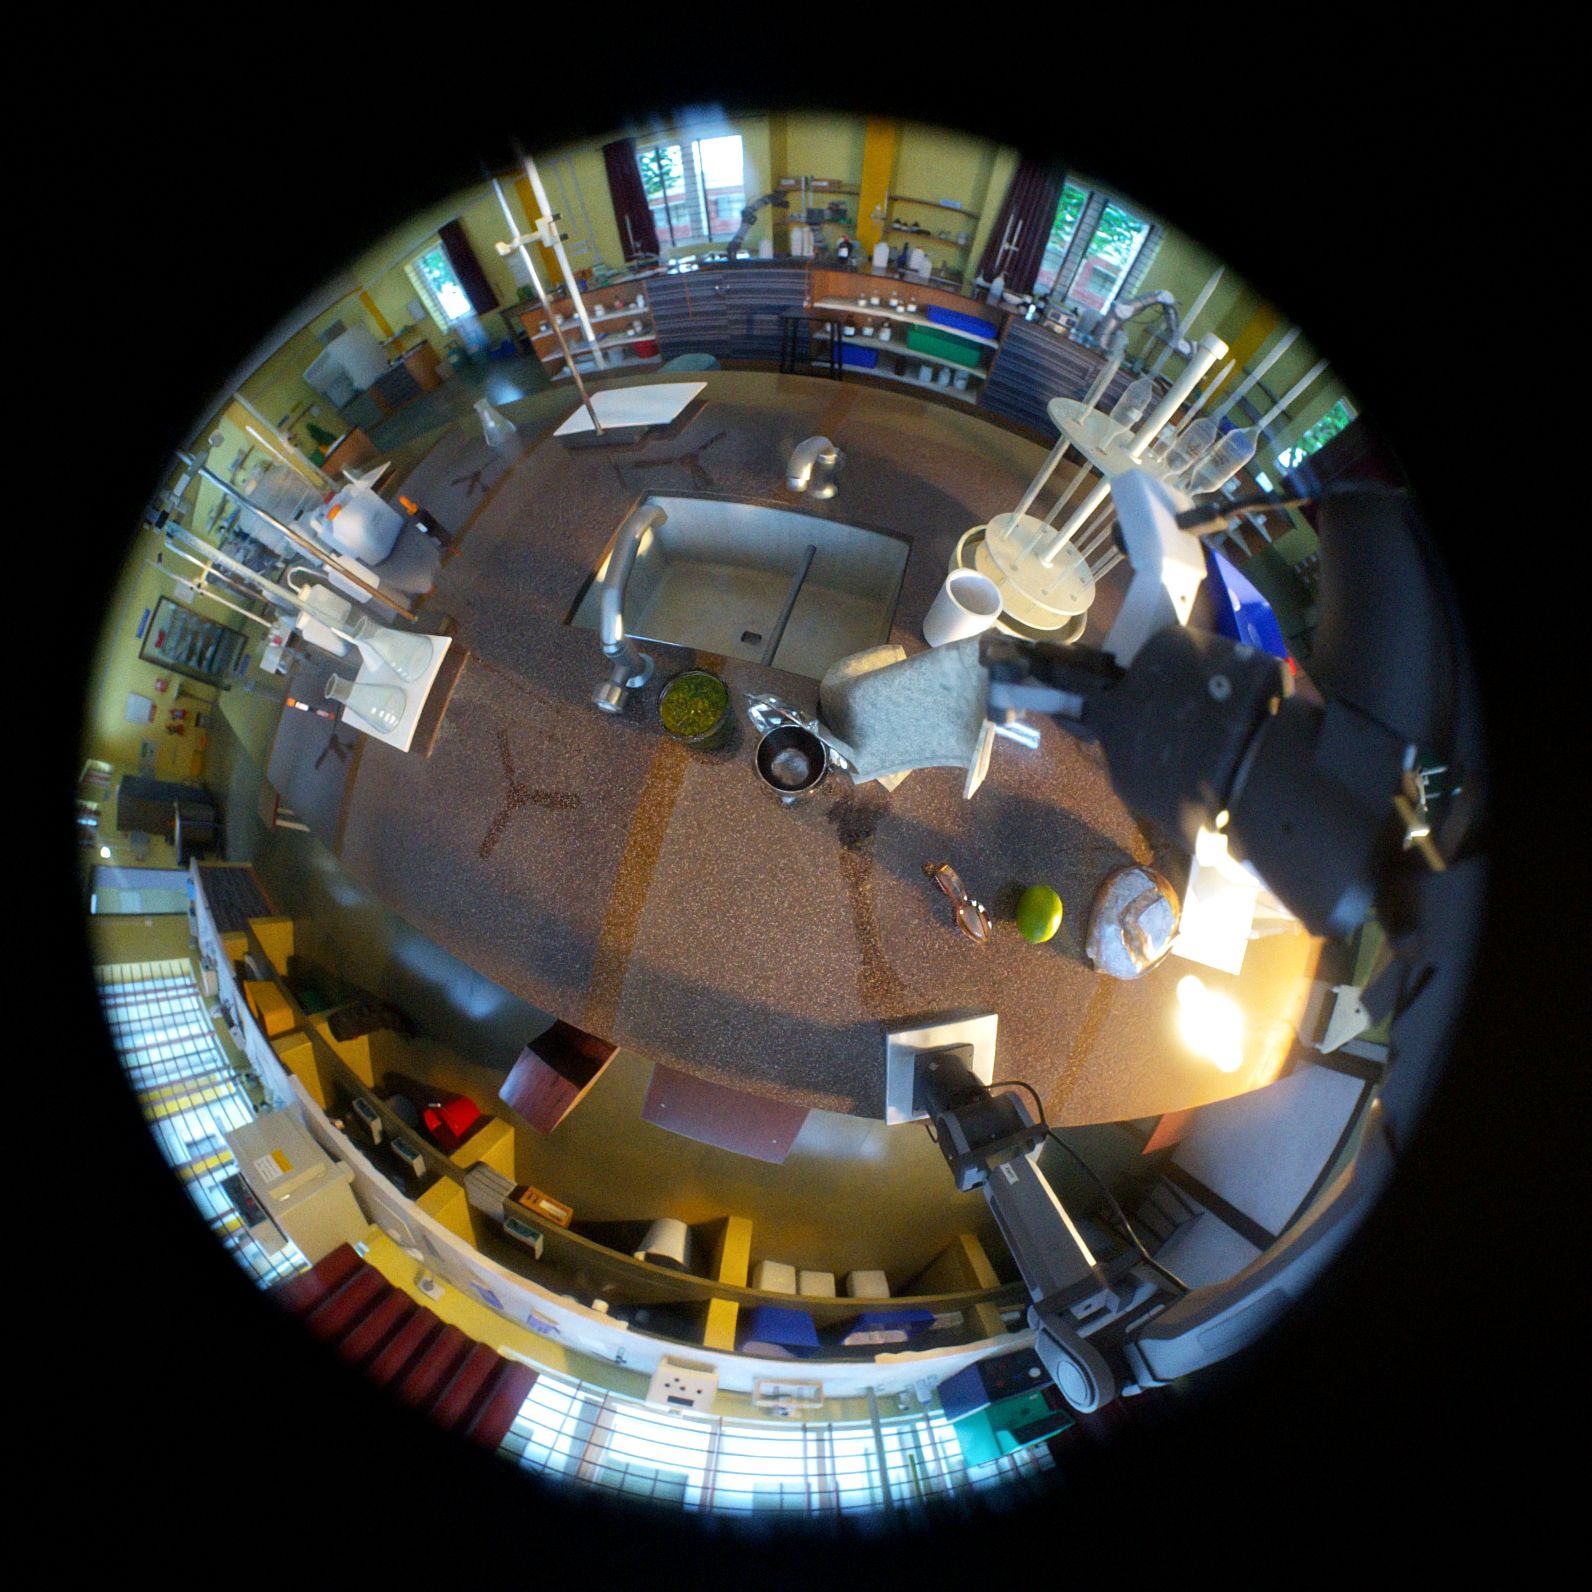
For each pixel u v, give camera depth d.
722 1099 0.683
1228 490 0.931
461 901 0.447
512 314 1.295
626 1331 0.451
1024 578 0.381
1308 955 0.406
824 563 0.633
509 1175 1.138
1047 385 1.130
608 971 0.439
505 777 0.463
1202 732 0.067
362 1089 0.803
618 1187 1.200
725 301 1.070
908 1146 1.226
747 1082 0.425
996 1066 0.422
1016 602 0.431
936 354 1.268
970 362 1.233
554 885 0.449
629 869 0.451
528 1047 0.841
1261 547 1.053
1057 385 1.091
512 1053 1.269
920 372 1.470
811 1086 0.424
